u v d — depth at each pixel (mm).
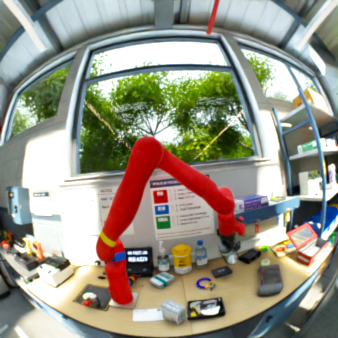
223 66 1183
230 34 1155
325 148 549
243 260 676
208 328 260
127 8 801
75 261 780
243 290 434
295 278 326
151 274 675
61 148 955
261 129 1040
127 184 395
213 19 884
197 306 387
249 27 1025
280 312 265
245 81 1095
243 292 420
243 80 1122
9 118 1104
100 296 461
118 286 432
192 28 1132
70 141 1042
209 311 345
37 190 909
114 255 454
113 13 826
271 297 304
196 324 297
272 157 972
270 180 912
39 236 858
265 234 853
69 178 911
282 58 1274
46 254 777
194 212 877
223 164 957
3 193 880
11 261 338
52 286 405
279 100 1045
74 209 859
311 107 606
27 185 909
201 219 872
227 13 874
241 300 372
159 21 981
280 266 492
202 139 5370
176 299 472
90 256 809
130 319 334
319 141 550
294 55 1182
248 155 8360
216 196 426
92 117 5467
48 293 318
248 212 682
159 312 387
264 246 734
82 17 684
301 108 669
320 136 978
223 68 1185
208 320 307
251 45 1240
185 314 366
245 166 915
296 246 498
